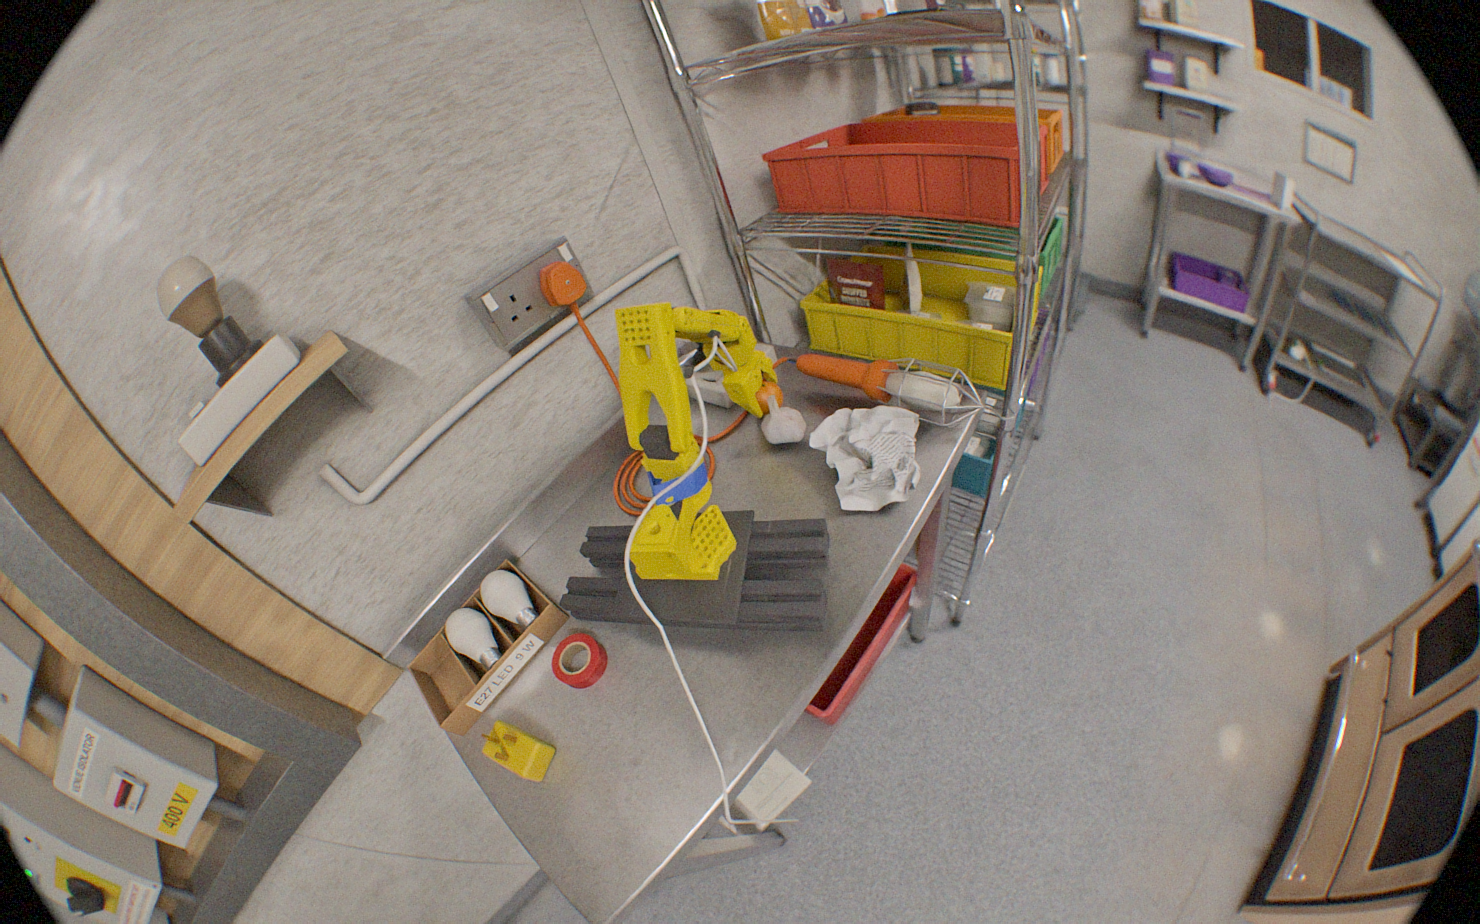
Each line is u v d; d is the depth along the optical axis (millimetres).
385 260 382
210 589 303
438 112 344
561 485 640
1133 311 1909
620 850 337
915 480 489
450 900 710
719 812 364
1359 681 400
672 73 500
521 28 348
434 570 555
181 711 264
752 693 417
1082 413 1587
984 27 388
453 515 557
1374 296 670
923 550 874
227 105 161
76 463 145
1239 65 596
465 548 585
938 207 548
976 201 504
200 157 168
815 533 480
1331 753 383
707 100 595
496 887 828
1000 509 1438
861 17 540
